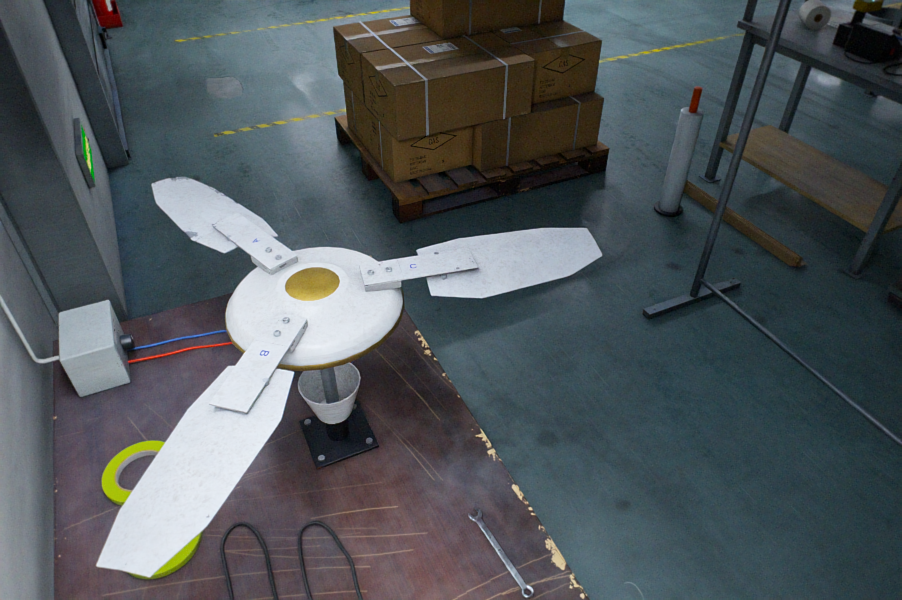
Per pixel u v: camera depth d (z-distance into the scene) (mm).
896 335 2543
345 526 999
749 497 1999
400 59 3031
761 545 1879
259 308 895
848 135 3846
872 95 4273
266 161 3642
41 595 932
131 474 1073
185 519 642
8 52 1878
